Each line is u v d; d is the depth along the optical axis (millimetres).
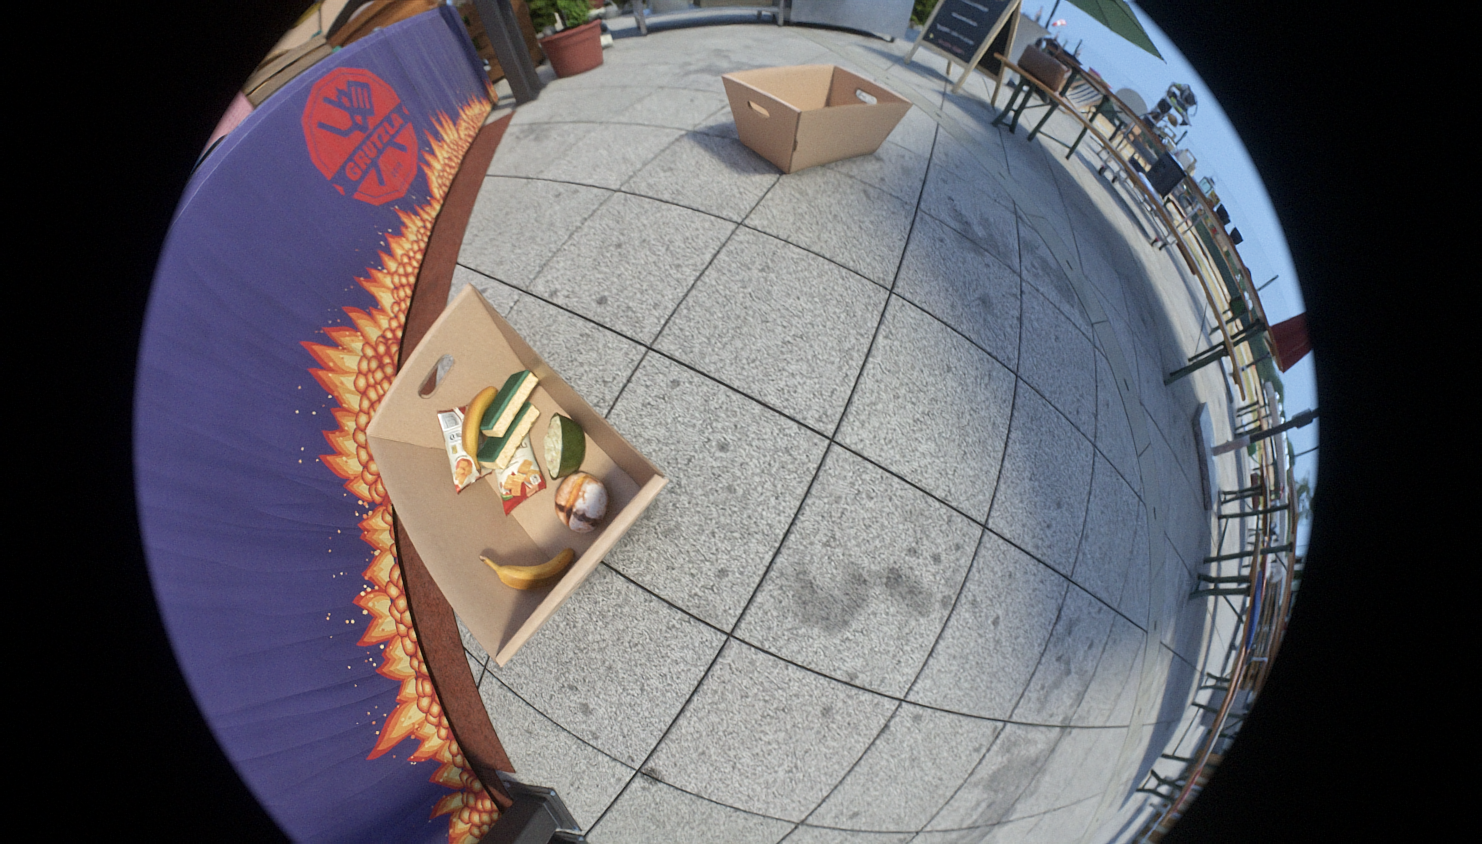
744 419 614
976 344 655
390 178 499
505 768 425
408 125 487
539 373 494
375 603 402
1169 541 478
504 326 433
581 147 853
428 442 498
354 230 412
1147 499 531
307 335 317
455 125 772
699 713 491
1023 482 572
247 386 158
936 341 650
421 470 444
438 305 702
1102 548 516
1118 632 439
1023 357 643
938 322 662
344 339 437
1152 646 379
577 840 367
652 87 979
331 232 332
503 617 366
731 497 583
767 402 623
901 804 399
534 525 570
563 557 512
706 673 520
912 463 591
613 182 784
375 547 462
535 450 603
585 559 328
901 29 1245
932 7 1712
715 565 557
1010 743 409
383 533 500
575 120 924
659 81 999
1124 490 547
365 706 241
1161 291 792
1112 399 616
